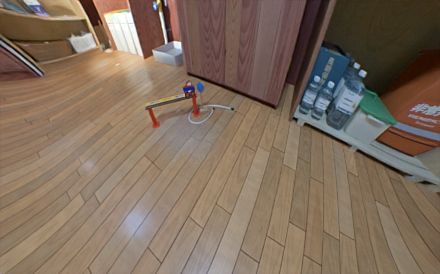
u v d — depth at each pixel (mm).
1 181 493
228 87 1005
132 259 368
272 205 499
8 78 1093
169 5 1317
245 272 370
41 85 1079
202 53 917
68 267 335
